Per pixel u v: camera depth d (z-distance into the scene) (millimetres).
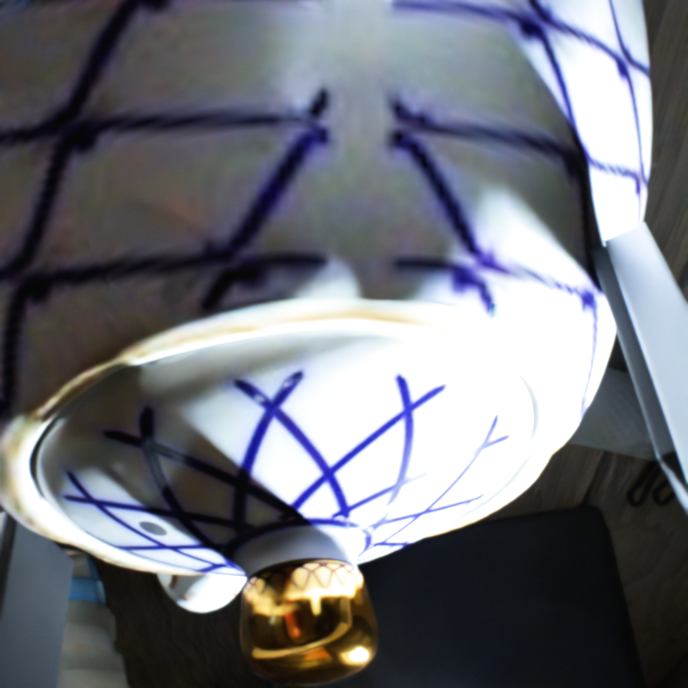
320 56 112
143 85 111
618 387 426
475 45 118
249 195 110
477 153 117
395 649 528
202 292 110
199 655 678
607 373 428
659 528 604
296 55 112
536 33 123
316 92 112
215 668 704
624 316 121
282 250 110
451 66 116
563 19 126
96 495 129
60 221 114
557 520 555
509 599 537
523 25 121
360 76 114
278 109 111
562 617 530
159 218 110
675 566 661
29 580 148
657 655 828
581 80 128
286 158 111
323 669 124
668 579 679
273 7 112
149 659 674
